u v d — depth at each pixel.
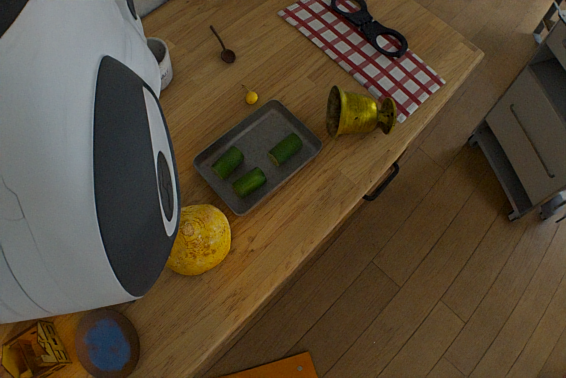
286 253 0.687
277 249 0.688
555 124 1.157
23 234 0.134
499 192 1.668
